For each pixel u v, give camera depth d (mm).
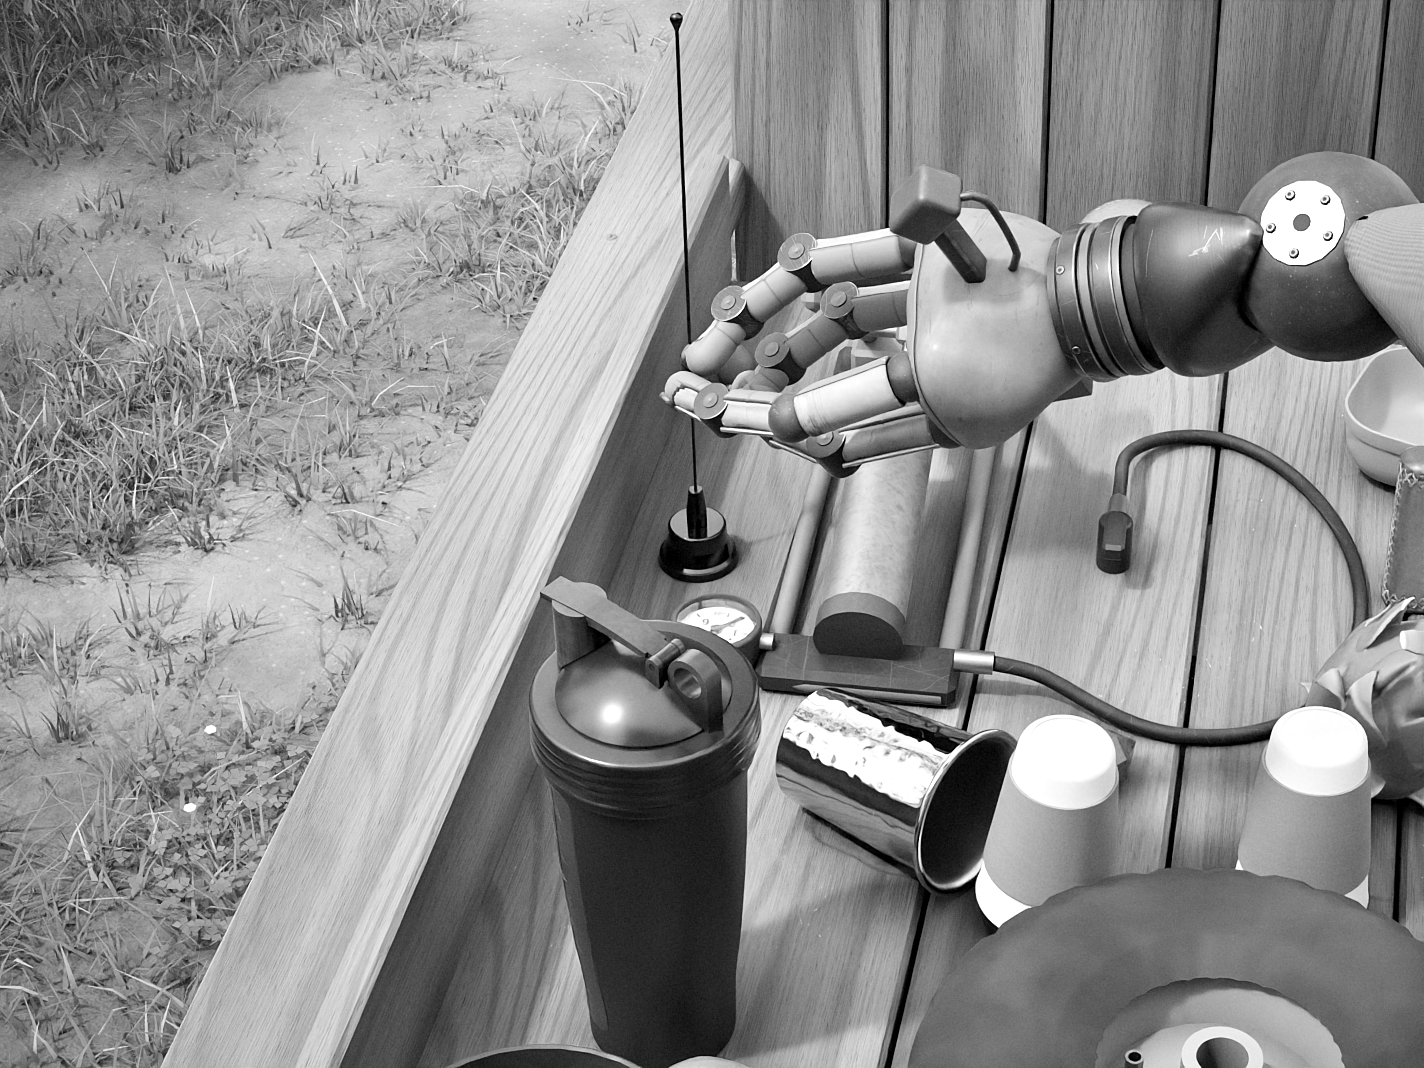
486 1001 1231
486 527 1458
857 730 1277
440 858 1203
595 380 1569
